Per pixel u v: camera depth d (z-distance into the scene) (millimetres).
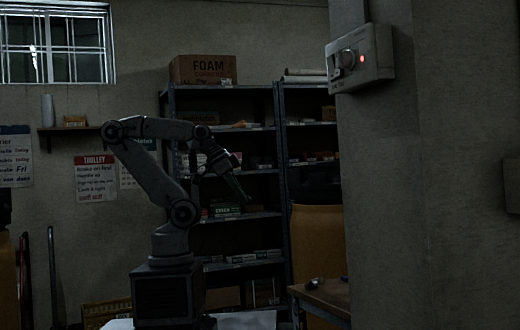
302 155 4272
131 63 4175
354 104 884
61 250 3933
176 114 4117
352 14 874
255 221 4489
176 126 1435
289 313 4076
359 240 894
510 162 763
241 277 4201
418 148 733
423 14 738
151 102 4218
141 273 1350
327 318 1225
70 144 3987
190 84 3921
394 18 768
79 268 3972
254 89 4259
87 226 4006
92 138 4046
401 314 793
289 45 4674
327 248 2710
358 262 901
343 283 1398
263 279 4093
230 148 4438
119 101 4130
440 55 746
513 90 791
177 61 3931
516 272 778
